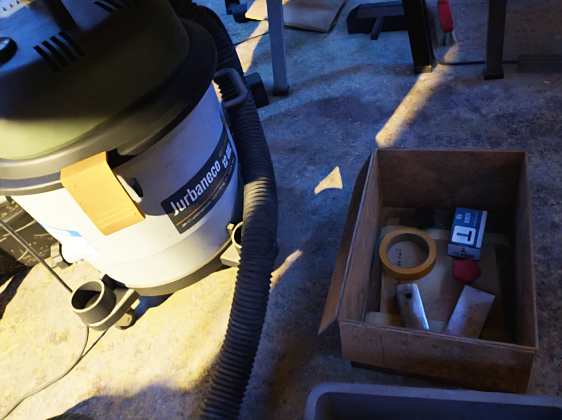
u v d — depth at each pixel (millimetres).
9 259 1095
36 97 556
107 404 852
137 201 688
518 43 1246
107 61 580
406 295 821
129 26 598
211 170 766
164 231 752
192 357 872
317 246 969
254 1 1696
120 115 613
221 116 803
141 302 988
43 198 659
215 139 765
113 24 591
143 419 816
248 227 777
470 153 813
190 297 965
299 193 1083
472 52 1271
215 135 765
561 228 856
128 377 878
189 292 974
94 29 583
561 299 770
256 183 829
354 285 750
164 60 631
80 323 992
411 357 642
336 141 1171
